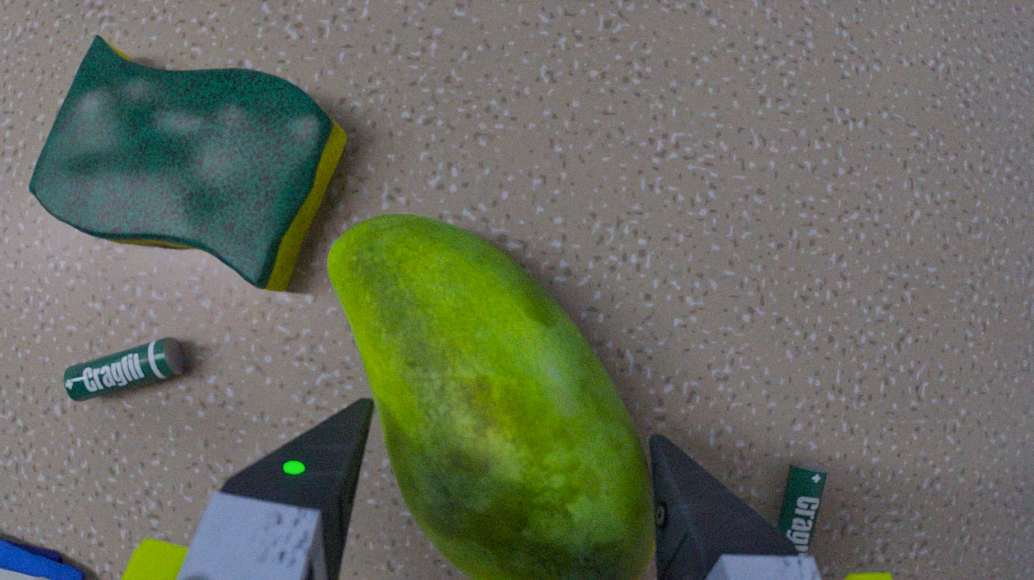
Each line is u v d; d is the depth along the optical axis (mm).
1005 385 234
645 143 233
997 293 236
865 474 231
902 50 238
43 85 227
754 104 235
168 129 201
